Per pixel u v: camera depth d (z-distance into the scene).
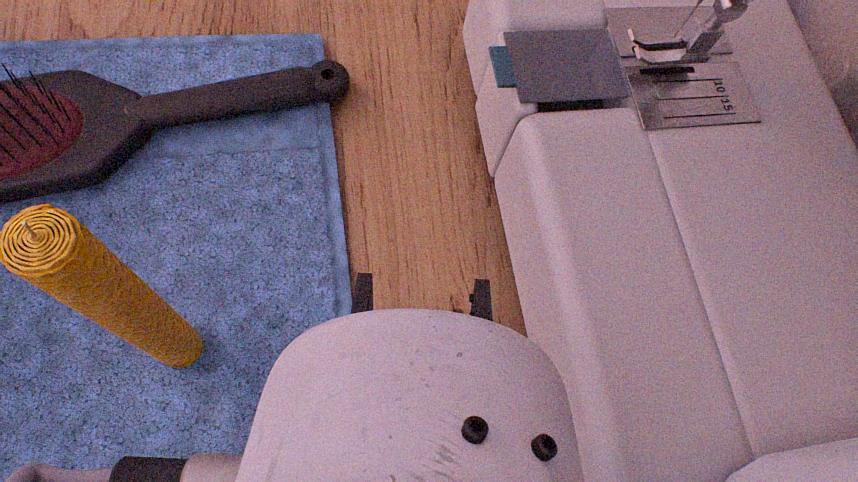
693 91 0.288
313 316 0.292
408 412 0.109
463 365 0.119
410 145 0.342
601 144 0.270
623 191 0.262
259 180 0.316
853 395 0.240
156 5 0.353
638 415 0.225
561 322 0.244
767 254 0.260
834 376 0.242
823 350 0.246
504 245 0.327
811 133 0.290
